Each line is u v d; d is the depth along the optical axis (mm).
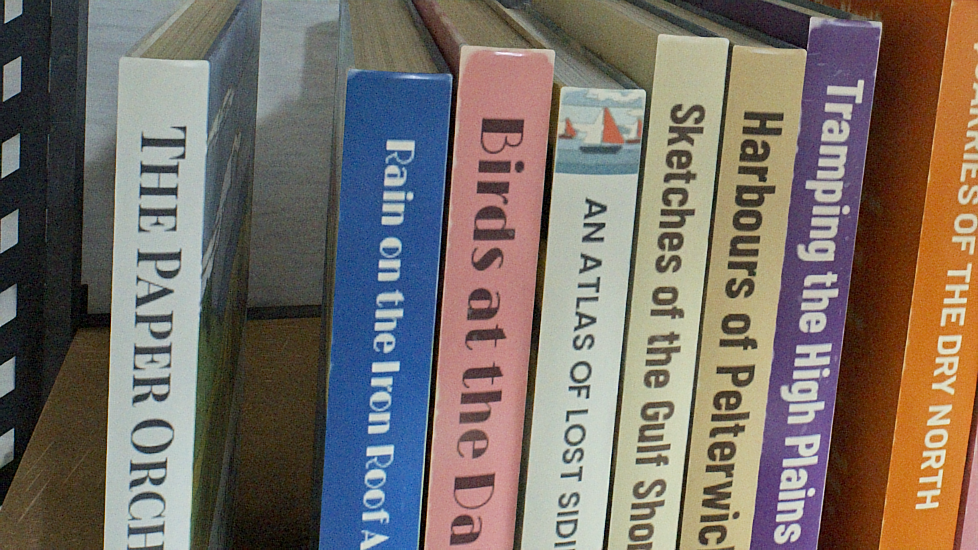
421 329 319
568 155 325
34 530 513
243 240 470
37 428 601
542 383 334
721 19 420
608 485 357
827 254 367
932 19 378
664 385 348
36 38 711
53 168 694
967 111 375
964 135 376
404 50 359
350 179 305
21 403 742
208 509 364
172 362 297
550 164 332
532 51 319
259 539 526
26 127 717
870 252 411
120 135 285
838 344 376
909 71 391
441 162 313
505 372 331
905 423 389
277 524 539
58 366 713
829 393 378
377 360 315
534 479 338
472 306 324
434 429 327
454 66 322
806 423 375
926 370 387
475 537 336
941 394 391
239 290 462
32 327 737
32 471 560
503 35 361
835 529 426
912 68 389
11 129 714
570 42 427
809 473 379
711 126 340
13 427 743
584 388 338
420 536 342
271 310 788
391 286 313
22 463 566
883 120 407
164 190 289
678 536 364
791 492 378
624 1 447
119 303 291
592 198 329
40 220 729
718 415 358
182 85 287
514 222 325
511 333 330
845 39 357
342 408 314
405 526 327
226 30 341
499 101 317
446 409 327
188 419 302
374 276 311
